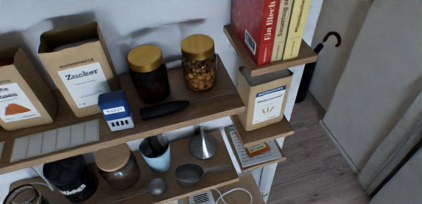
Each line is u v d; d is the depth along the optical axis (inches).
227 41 25.43
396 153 62.68
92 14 20.25
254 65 20.23
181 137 33.88
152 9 21.26
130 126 20.24
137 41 22.85
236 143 32.71
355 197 75.98
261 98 24.55
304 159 84.64
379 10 59.50
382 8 58.65
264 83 23.41
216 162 31.32
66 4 19.26
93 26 19.10
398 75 58.75
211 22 23.53
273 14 17.26
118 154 27.55
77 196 27.99
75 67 18.11
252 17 18.82
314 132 91.12
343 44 77.58
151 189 29.54
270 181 49.82
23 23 19.36
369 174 73.26
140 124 20.58
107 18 20.78
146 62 19.31
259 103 25.00
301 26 18.59
